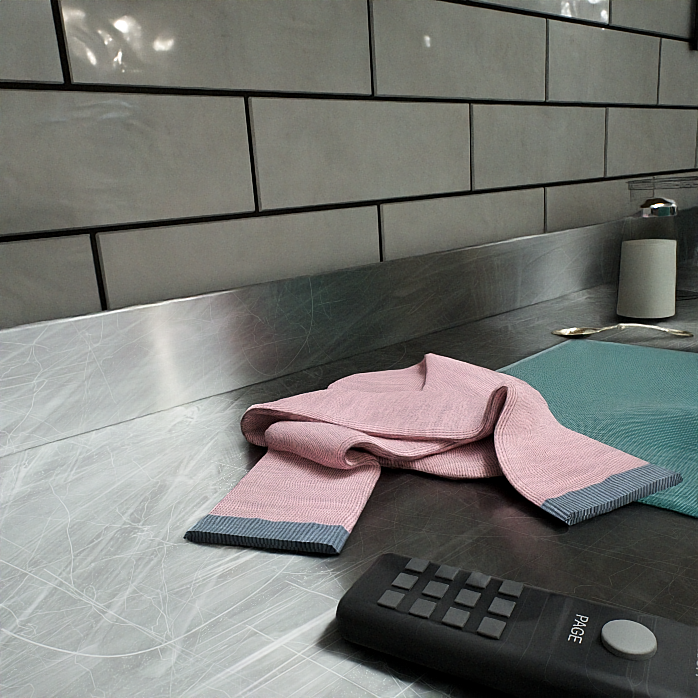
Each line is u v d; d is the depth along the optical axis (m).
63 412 0.496
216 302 0.565
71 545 0.346
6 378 0.467
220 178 0.570
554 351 0.639
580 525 0.331
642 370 0.565
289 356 0.624
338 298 0.653
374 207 0.690
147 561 0.326
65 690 0.244
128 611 0.288
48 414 0.489
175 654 0.259
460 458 0.399
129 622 0.280
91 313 0.505
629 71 0.971
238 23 0.560
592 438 0.429
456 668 0.231
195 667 0.251
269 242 0.612
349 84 0.645
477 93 0.765
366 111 0.663
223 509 0.358
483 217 0.806
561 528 0.329
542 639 0.226
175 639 0.268
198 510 0.374
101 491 0.407
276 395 0.569
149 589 0.303
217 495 0.391
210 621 0.277
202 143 0.554
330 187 0.648
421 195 0.734
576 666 0.213
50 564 0.329
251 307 0.589
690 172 1.150
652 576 0.287
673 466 0.383
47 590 0.308
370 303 0.682
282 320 0.613
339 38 0.629
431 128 0.725
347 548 0.325
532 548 0.314
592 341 0.666
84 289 0.509
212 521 0.346
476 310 0.796
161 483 0.412
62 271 0.497
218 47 0.552
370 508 0.362
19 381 0.472
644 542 0.313
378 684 0.236
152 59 0.518
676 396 0.497
